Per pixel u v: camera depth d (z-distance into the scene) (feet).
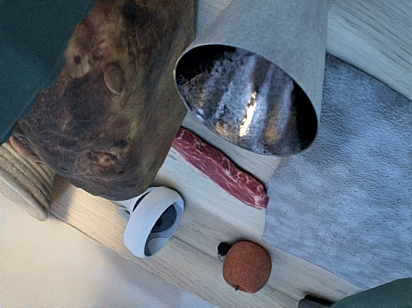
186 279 2.163
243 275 1.537
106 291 2.143
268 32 0.311
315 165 0.872
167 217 1.600
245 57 0.449
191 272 2.179
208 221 1.676
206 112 0.430
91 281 2.149
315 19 0.351
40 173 1.808
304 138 0.385
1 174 1.546
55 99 0.511
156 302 2.159
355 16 0.512
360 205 0.928
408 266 1.083
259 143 0.429
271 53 0.300
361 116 0.660
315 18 0.352
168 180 1.477
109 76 0.467
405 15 0.463
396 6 0.460
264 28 0.313
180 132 1.050
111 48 0.477
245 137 0.436
